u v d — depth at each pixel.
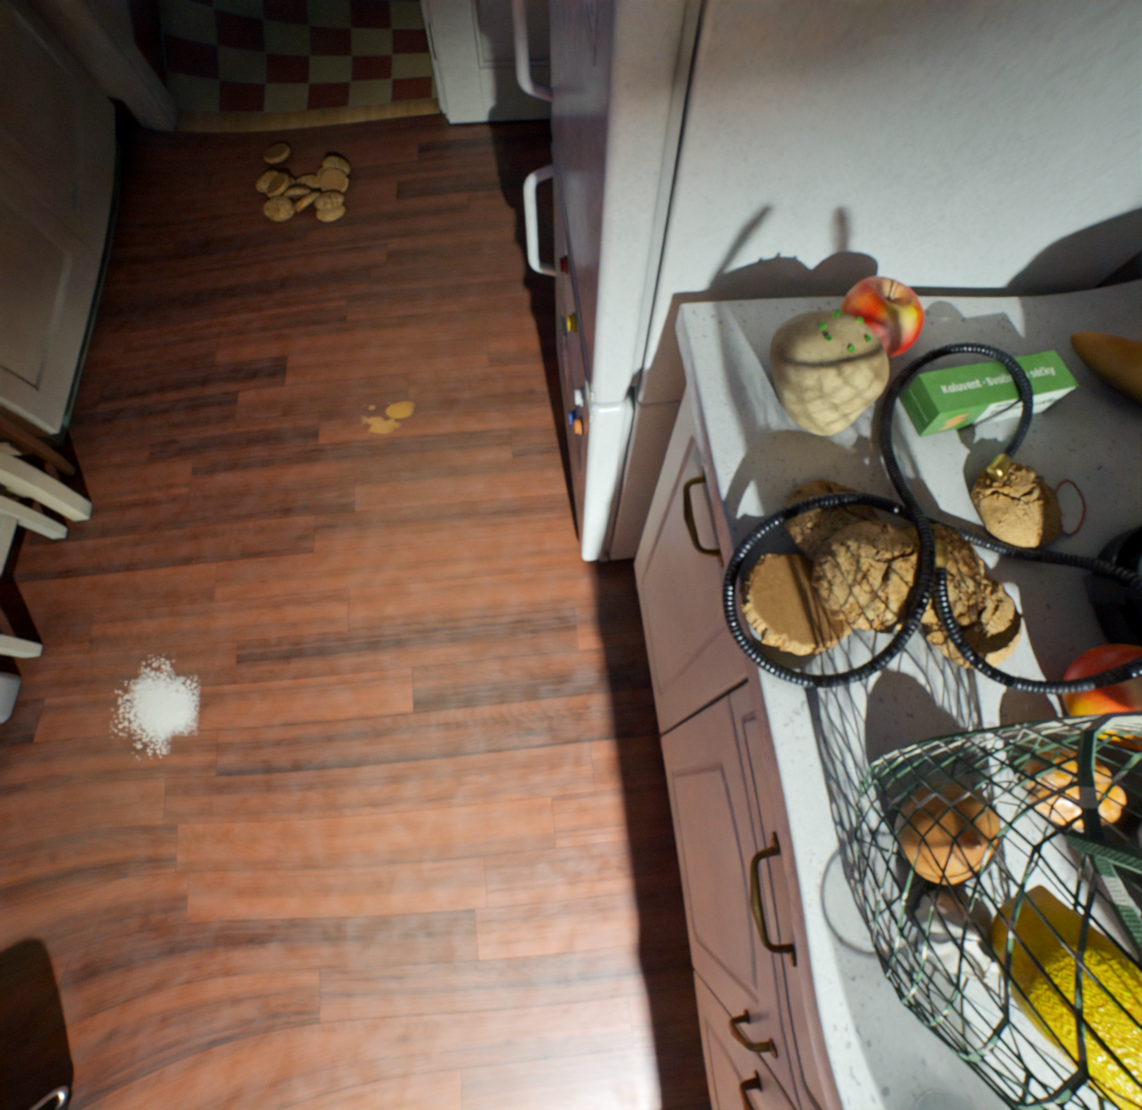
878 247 0.619
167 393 1.618
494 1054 1.095
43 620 1.387
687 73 0.448
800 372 0.512
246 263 1.789
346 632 1.388
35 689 1.328
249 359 1.656
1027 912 0.373
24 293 1.450
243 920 1.170
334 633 1.387
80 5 1.819
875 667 0.466
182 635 1.380
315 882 1.203
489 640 1.385
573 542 1.472
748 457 0.574
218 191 1.914
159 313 1.723
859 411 0.548
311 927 1.171
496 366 1.651
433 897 1.199
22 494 1.359
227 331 1.693
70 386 1.527
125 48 1.896
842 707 0.493
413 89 2.111
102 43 1.863
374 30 2.236
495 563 1.451
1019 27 0.456
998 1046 0.393
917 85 0.465
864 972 0.422
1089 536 0.550
